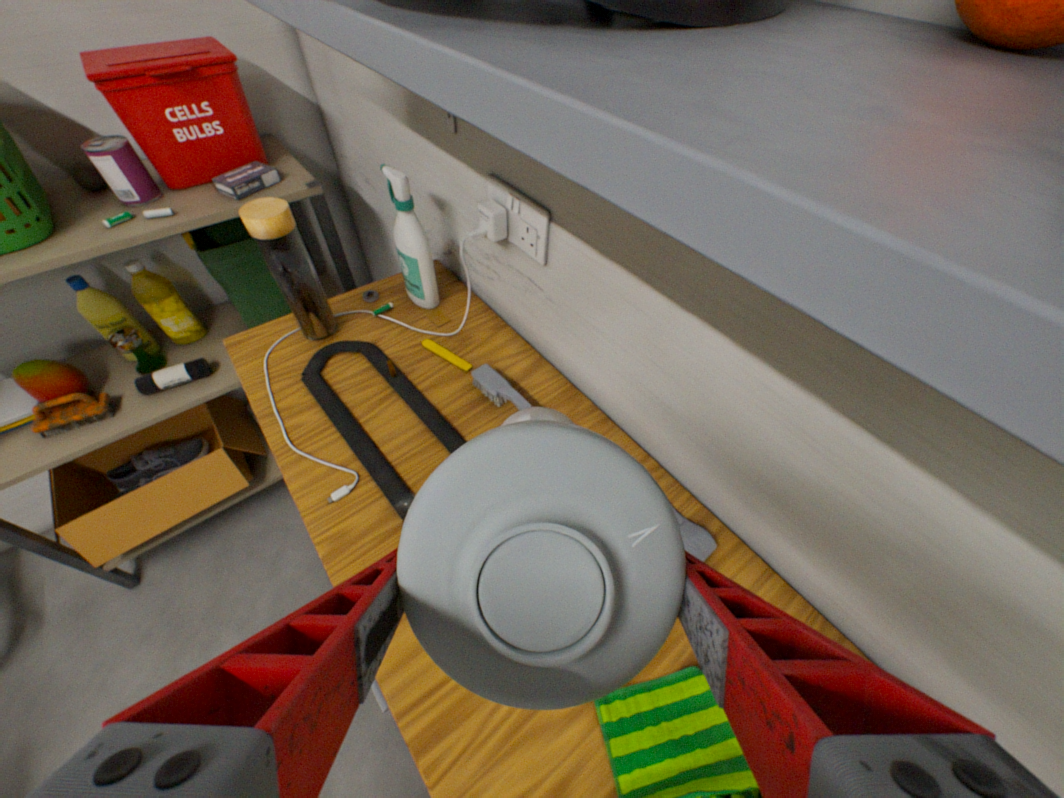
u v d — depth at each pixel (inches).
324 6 8.22
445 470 3.72
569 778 16.06
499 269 30.18
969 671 15.51
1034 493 11.50
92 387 42.17
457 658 3.67
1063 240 2.95
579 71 5.25
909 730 2.32
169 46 32.21
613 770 16.21
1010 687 14.51
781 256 3.53
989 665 14.77
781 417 17.08
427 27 6.64
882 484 14.95
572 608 3.45
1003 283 2.58
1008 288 2.56
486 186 26.47
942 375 3.01
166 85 30.39
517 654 3.40
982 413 2.92
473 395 28.03
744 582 20.93
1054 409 2.60
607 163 4.53
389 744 43.22
